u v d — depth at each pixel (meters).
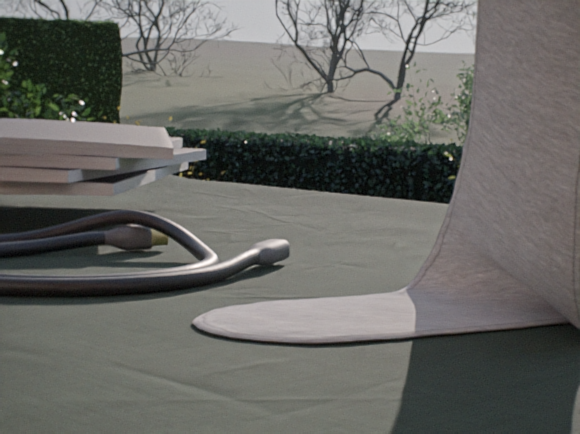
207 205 0.910
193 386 0.361
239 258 0.570
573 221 0.400
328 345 0.423
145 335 0.434
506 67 0.429
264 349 0.415
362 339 0.427
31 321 0.453
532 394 0.356
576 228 0.399
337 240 0.716
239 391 0.356
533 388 0.364
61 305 0.488
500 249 0.457
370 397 0.352
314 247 0.683
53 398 0.342
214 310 0.474
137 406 0.336
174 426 0.317
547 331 0.452
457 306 0.489
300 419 0.327
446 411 0.337
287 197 0.962
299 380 0.372
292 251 0.665
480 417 0.331
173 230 0.631
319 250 0.671
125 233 0.644
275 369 0.386
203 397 0.349
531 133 0.417
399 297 0.509
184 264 0.609
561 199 0.405
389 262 0.629
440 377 0.378
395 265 0.618
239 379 0.371
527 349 0.420
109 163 0.700
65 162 0.702
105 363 0.388
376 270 0.600
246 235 0.733
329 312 0.473
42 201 0.920
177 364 0.390
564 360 0.402
